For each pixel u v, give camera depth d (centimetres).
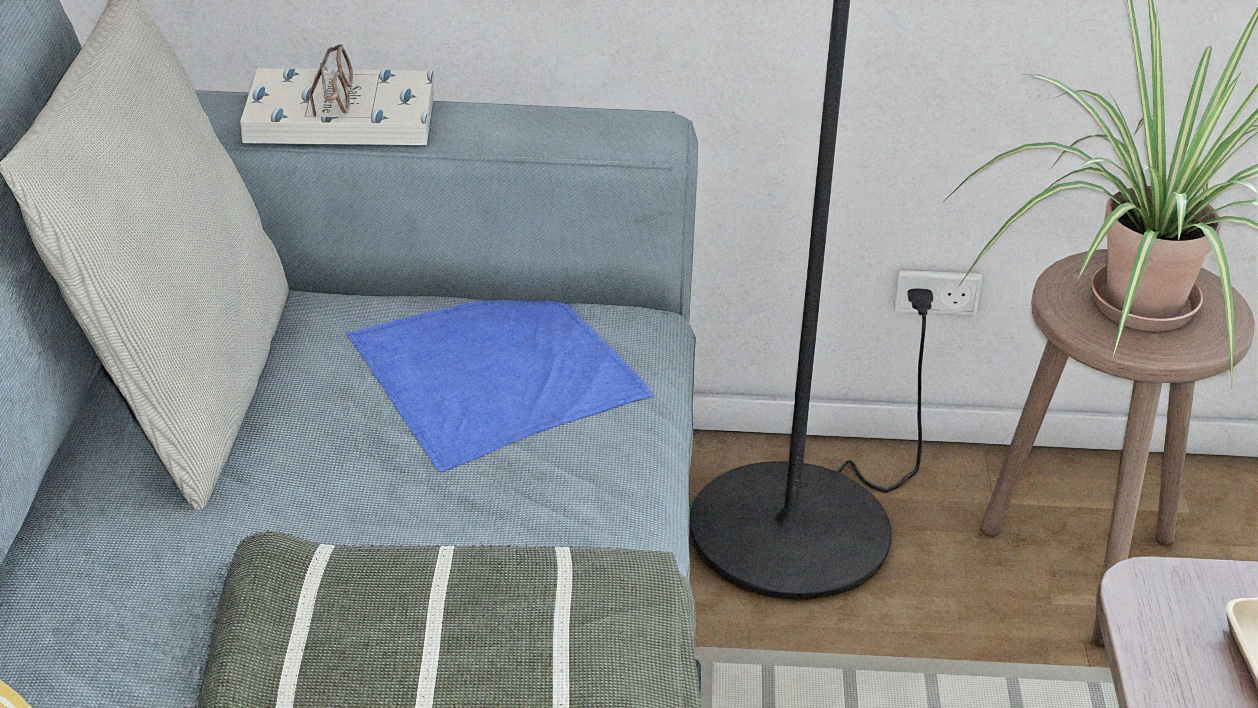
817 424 266.3
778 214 248.3
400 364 204.9
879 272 252.7
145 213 176.1
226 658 161.7
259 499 186.2
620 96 239.3
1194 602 176.2
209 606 172.7
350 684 161.9
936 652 231.7
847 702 223.6
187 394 180.4
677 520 187.8
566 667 164.3
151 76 187.1
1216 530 252.5
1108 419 263.3
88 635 168.4
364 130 210.5
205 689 160.0
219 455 185.2
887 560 245.7
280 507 185.8
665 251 216.7
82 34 237.9
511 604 170.7
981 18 230.7
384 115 211.5
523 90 239.5
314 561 173.9
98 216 170.3
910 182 244.5
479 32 235.1
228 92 222.4
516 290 220.7
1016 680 227.3
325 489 189.0
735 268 253.5
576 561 176.1
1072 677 228.4
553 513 185.5
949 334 258.0
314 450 193.0
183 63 239.6
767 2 230.9
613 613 170.6
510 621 168.8
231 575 171.6
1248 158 240.1
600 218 214.5
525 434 195.5
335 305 214.7
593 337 210.3
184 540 179.7
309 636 166.2
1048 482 260.1
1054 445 266.4
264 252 201.3
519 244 217.0
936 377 262.3
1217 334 216.4
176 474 182.0
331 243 218.2
